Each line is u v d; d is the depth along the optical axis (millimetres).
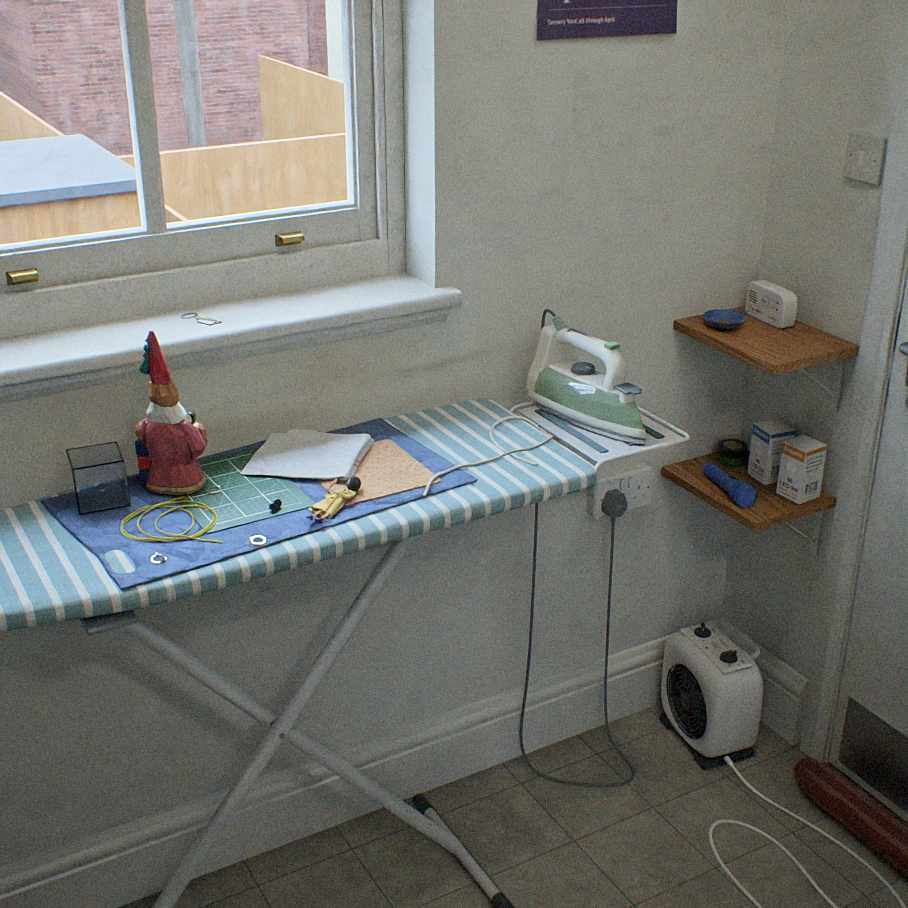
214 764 2374
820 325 2482
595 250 2369
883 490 2428
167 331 2012
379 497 1923
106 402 1993
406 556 2418
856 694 2614
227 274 2133
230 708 2343
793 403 2596
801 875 2438
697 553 2839
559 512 2577
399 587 2438
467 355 2312
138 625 1919
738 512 2484
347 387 2208
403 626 2481
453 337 2281
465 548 2486
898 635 2474
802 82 2389
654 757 2760
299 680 2401
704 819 2581
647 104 2303
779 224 2522
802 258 2486
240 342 2028
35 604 1651
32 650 2092
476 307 2282
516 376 2388
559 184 2272
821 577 2632
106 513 1876
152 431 1894
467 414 2227
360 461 2024
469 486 1966
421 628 2507
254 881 2419
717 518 2828
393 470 2005
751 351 2369
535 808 2609
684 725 2774
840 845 2507
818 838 2531
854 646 2589
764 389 2664
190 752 2335
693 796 2644
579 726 2825
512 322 2335
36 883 2249
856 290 2380
